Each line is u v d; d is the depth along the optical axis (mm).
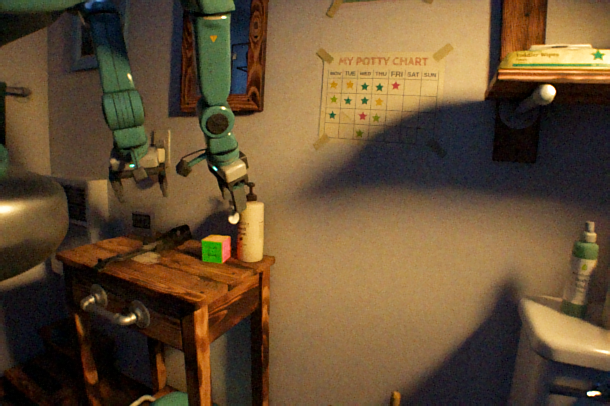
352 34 757
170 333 665
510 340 695
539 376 501
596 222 607
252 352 917
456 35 671
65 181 1137
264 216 905
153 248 881
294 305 901
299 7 799
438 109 704
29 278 1251
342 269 835
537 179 643
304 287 883
